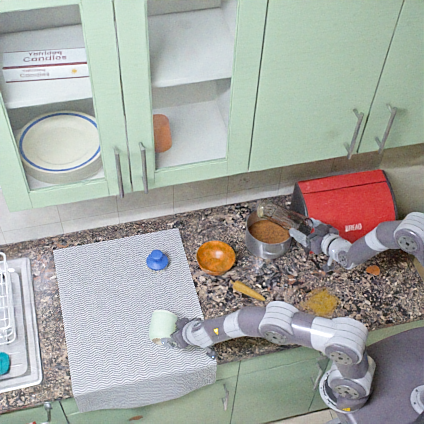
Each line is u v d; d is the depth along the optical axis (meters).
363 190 2.330
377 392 1.748
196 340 1.776
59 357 2.074
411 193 2.692
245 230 2.408
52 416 2.145
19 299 2.203
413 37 1.554
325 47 1.510
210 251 2.323
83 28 1.312
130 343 2.111
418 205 2.781
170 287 2.246
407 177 2.591
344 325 1.529
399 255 2.361
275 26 1.425
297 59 1.517
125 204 2.268
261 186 2.382
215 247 2.320
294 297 2.238
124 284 2.247
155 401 2.134
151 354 2.090
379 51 1.563
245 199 2.420
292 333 1.553
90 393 2.018
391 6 1.462
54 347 2.095
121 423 2.347
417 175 2.598
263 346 2.121
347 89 1.640
